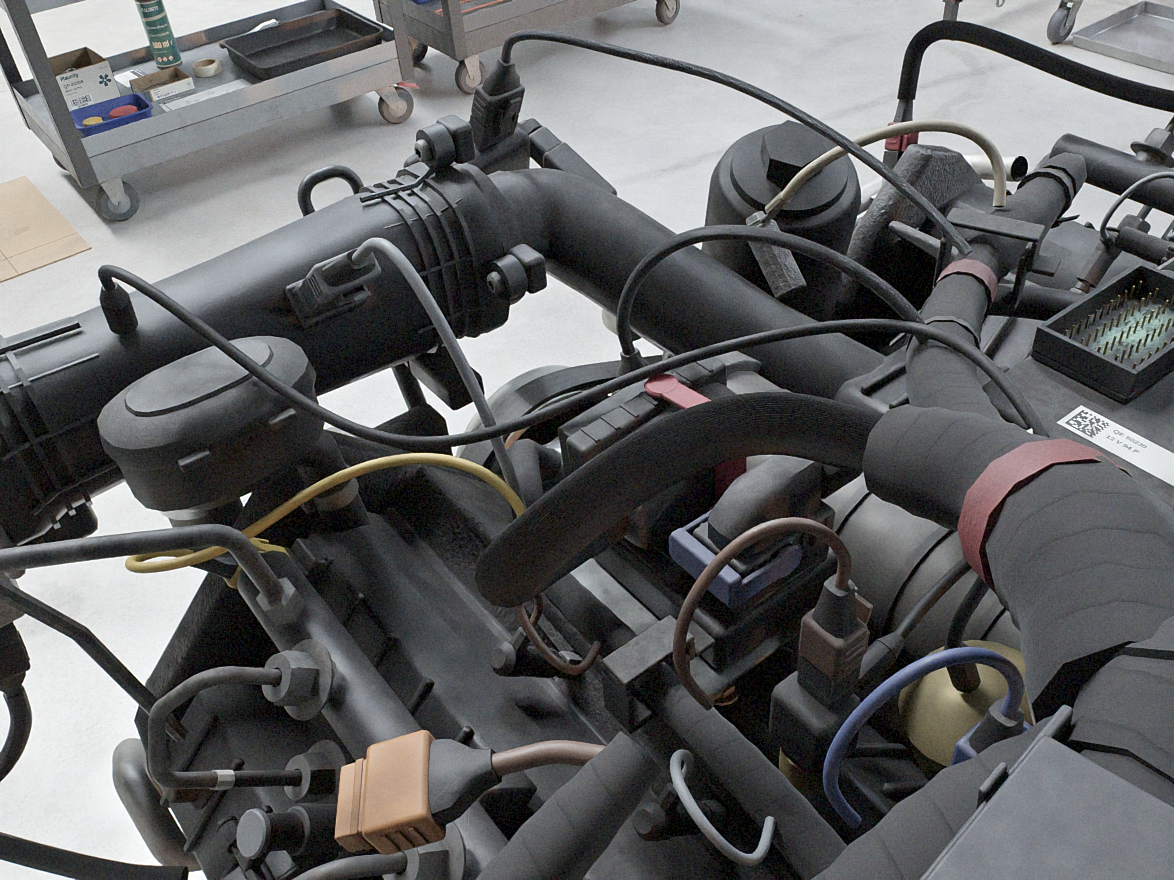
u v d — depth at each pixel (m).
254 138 2.897
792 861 0.333
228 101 2.541
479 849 0.335
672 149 2.683
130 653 1.554
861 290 0.723
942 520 0.307
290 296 0.484
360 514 0.506
